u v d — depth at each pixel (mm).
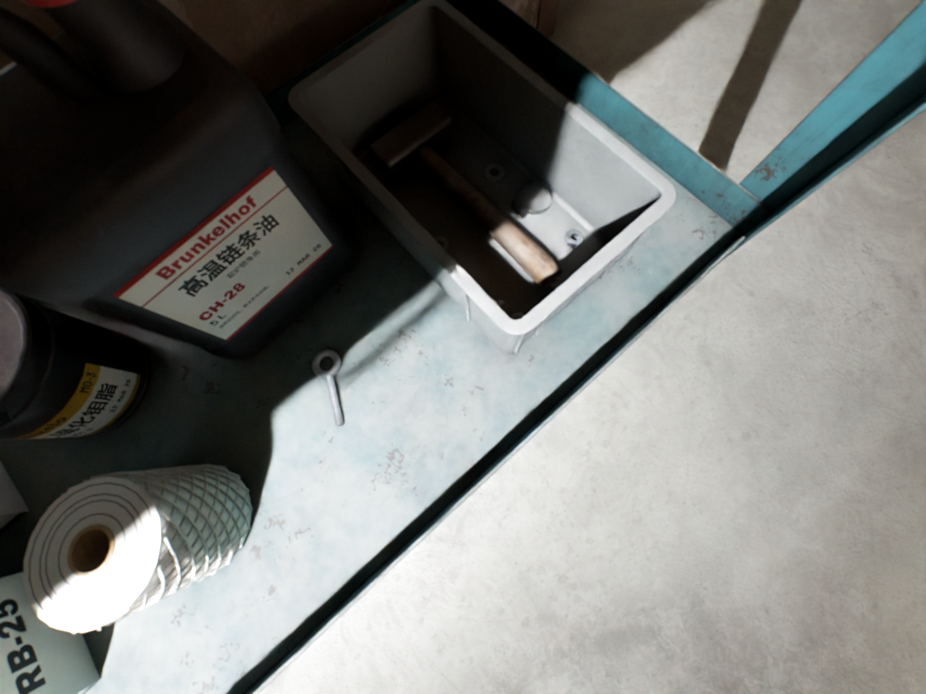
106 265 226
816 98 714
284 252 332
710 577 517
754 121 706
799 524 529
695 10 784
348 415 388
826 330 598
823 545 521
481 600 522
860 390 572
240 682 331
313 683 505
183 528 284
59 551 264
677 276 412
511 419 380
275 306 372
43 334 306
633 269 417
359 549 355
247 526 358
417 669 504
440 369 397
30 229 199
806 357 589
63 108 220
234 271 305
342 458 377
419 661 506
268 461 380
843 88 282
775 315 608
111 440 392
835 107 293
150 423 395
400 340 407
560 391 385
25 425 313
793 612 502
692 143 700
